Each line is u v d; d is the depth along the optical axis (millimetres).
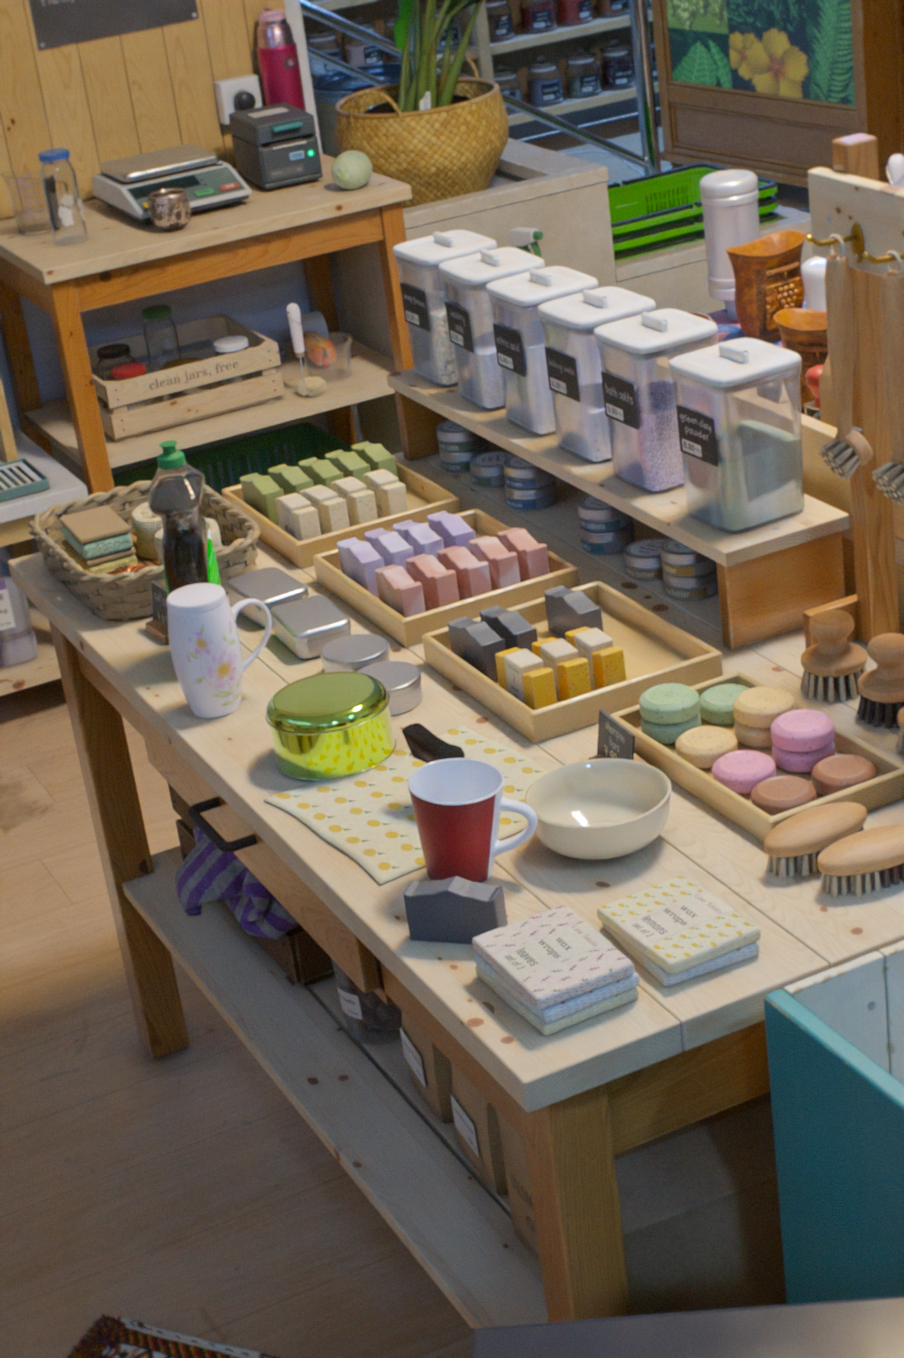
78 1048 3480
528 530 3023
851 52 6936
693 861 2203
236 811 2468
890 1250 1874
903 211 2251
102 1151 3235
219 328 4859
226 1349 2817
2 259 4615
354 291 4976
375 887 2229
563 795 2291
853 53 6906
